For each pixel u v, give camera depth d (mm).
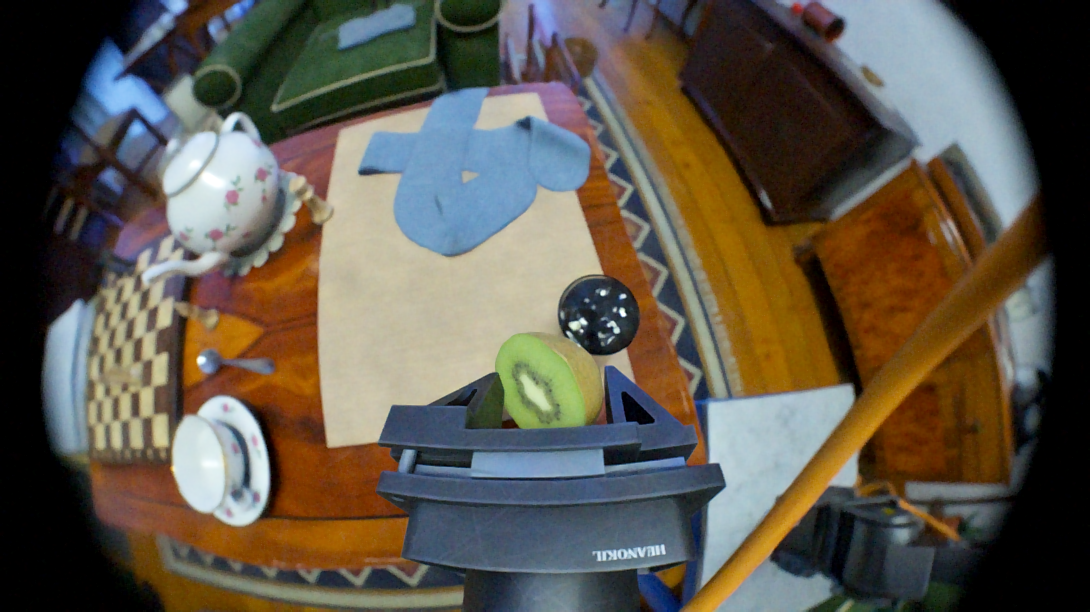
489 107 370
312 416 237
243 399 230
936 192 375
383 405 245
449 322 274
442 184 319
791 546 230
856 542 144
